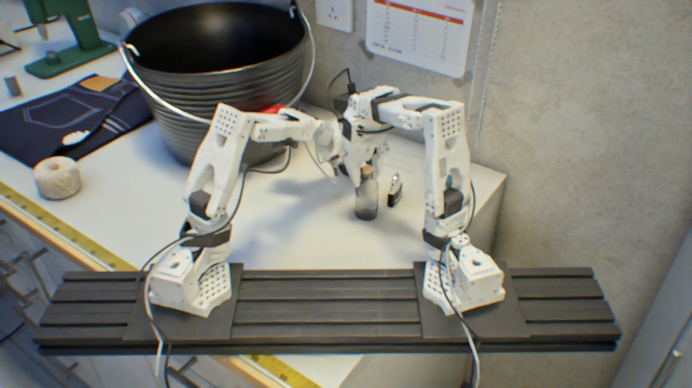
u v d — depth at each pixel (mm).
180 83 918
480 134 1057
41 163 1012
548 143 984
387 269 820
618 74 855
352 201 1007
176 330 730
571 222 1040
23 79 1386
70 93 1268
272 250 911
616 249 1014
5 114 1161
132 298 781
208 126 984
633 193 940
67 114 1196
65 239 934
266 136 752
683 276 692
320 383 720
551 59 903
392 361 876
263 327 740
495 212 1097
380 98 768
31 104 1207
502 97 990
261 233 942
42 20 1348
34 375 1602
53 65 1414
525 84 952
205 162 735
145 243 925
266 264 886
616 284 1053
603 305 765
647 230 960
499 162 1064
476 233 1030
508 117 1003
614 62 849
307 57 1214
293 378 725
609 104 886
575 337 733
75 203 1008
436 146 687
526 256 1145
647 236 965
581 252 1061
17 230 1108
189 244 743
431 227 756
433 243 771
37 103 1215
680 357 513
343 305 768
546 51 901
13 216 993
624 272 1029
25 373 1607
